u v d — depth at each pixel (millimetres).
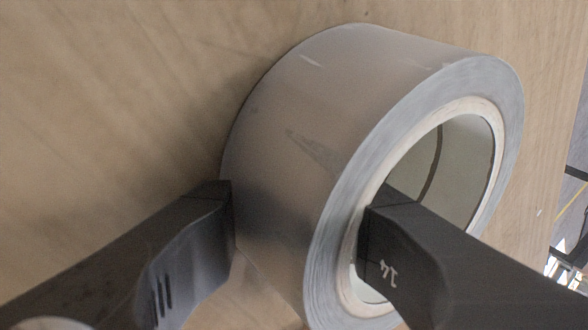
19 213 107
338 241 113
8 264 111
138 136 117
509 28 218
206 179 139
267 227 120
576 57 292
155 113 117
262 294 187
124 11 101
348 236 115
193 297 109
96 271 85
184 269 103
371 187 111
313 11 136
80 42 98
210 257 113
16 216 107
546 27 244
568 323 70
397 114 104
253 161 125
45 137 103
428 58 113
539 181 366
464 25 192
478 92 124
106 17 99
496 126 143
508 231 375
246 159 128
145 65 110
